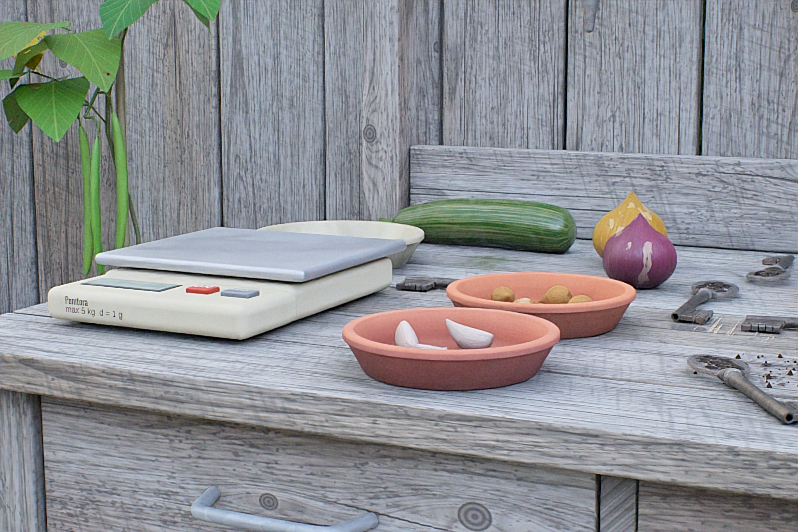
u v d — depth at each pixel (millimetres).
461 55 1615
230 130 1764
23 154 1917
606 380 907
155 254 1124
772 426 801
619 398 863
